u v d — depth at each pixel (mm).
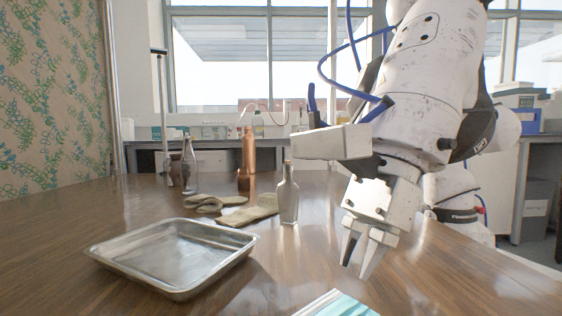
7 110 799
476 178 1807
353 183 246
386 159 212
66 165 1031
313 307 273
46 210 675
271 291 306
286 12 2635
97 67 1230
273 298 292
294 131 2401
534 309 265
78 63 1106
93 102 1198
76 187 1000
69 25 1058
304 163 1713
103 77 1274
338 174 1235
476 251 400
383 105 207
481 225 603
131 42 2239
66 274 350
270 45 2620
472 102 283
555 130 1942
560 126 1908
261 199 682
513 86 2511
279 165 1704
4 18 793
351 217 240
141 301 290
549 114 1991
